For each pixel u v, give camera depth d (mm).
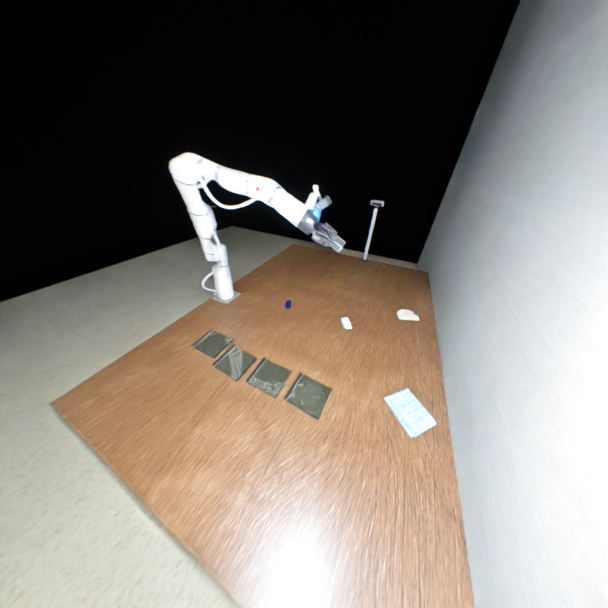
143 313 2151
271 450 590
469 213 1587
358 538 457
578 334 508
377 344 951
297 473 549
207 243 978
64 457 1118
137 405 683
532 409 572
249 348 904
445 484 540
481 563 589
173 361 834
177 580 806
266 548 441
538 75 1123
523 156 1027
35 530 900
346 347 929
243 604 385
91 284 2587
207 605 764
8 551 850
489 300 950
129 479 527
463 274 1349
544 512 467
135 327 1973
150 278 2763
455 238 1757
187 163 684
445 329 1379
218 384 756
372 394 744
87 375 1532
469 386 907
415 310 1183
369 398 731
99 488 1019
